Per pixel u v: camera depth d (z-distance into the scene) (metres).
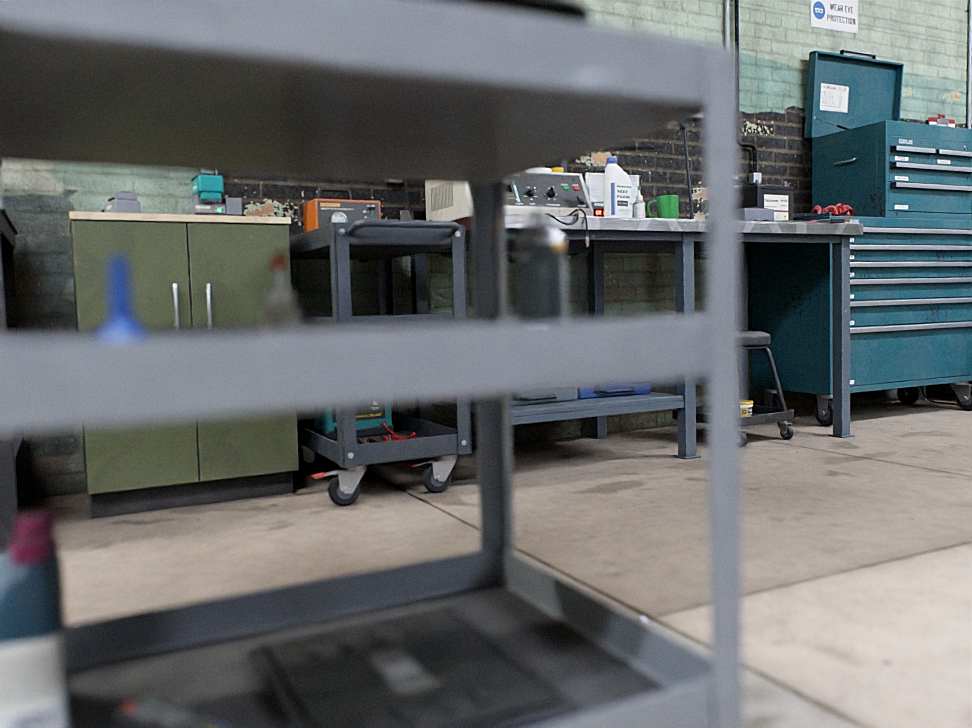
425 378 0.720
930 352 4.051
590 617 1.148
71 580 1.898
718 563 0.876
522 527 2.235
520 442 3.620
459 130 0.926
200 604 1.171
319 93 0.754
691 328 0.852
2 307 2.106
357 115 0.842
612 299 3.807
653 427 3.948
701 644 1.452
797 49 4.258
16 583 0.859
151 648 1.144
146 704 0.947
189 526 2.349
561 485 2.742
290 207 3.123
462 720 0.891
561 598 1.214
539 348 0.771
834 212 3.808
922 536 2.056
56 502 2.710
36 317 2.760
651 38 0.814
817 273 3.774
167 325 2.495
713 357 0.861
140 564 2.003
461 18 0.722
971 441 3.358
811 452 3.209
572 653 1.095
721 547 0.877
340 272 2.446
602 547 2.031
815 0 4.294
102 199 2.834
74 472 2.831
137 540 2.219
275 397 0.662
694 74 0.840
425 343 0.719
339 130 0.910
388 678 0.996
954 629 1.483
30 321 2.753
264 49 0.647
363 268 3.262
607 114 0.869
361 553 2.038
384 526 2.286
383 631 1.142
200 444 2.552
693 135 3.977
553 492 2.642
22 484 2.725
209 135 0.918
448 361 0.730
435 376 0.725
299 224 3.141
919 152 3.981
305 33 0.661
